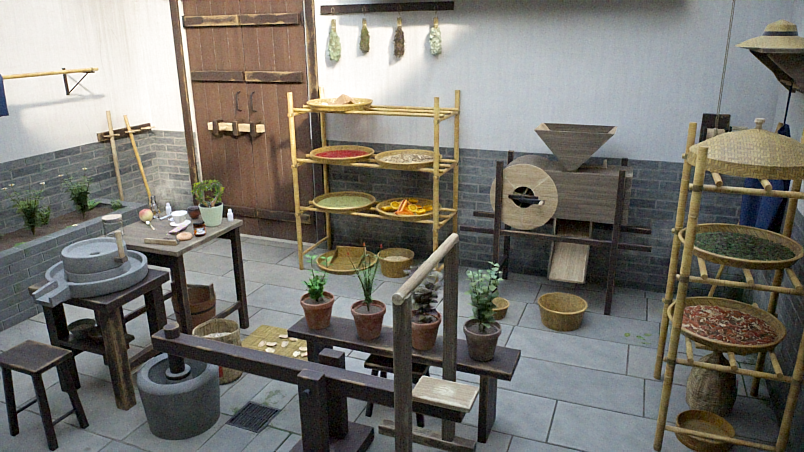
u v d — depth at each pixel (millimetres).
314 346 2954
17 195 4381
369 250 5048
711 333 2638
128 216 4695
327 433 2503
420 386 2330
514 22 4060
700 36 3664
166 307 4125
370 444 2733
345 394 2444
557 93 4092
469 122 4389
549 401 3032
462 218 4639
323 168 4927
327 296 3036
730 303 2875
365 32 4416
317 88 4751
